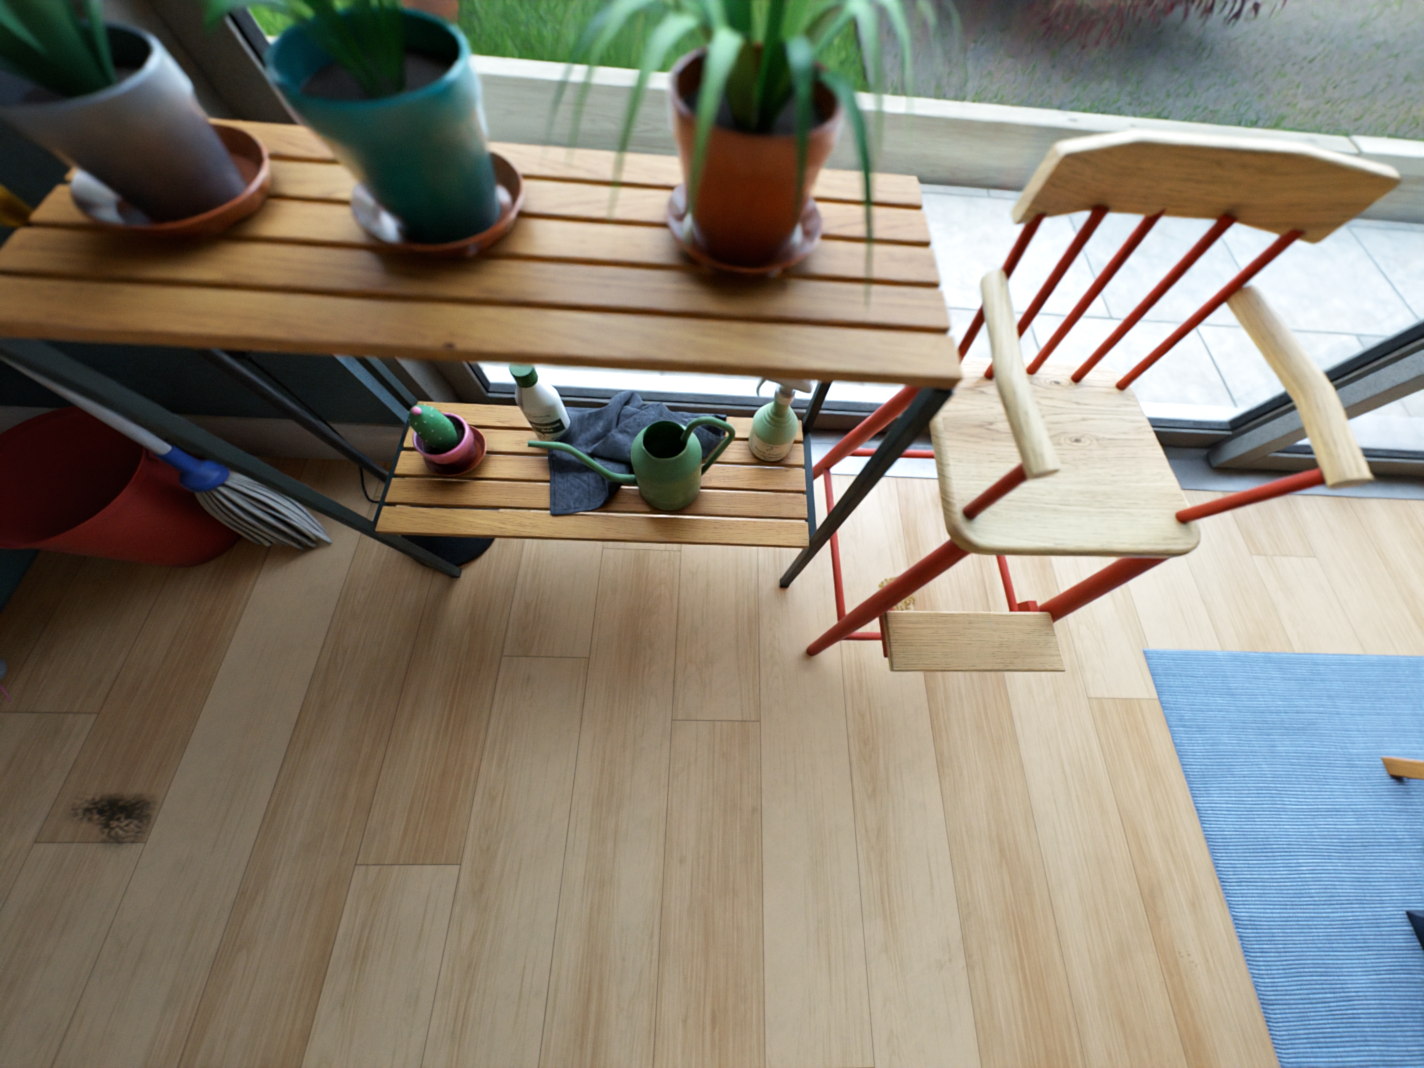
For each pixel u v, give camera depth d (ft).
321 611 3.201
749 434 2.837
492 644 3.191
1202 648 3.518
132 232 1.158
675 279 1.277
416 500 2.528
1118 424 1.974
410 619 3.219
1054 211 1.431
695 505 2.627
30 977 2.405
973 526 1.738
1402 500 4.185
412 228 1.199
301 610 3.195
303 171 1.347
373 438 3.359
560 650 3.205
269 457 3.619
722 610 3.388
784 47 0.834
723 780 2.964
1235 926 2.839
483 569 3.389
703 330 1.212
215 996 2.423
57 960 2.436
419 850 2.719
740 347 1.198
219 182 1.207
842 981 2.615
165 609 3.139
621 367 1.190
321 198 1.315
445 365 3.318
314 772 2.835
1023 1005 2.627
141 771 2.779
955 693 3.269
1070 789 3.078
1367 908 2.911
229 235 1.238
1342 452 1.385
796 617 3.404
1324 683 3.459
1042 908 2.811
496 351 1.144
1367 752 3.284
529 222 1.327
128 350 2.594
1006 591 2.991
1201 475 4.129
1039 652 2.423
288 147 1.383
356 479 3.596
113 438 2.959
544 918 2.636
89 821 2.670
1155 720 3.288
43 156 1.648
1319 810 3.115
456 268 1.240
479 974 2.525
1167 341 1.846
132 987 2.415
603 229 1.336
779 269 1.246
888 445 1.543
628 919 2.659
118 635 3.058
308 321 1.139
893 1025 2.556
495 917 2.623
